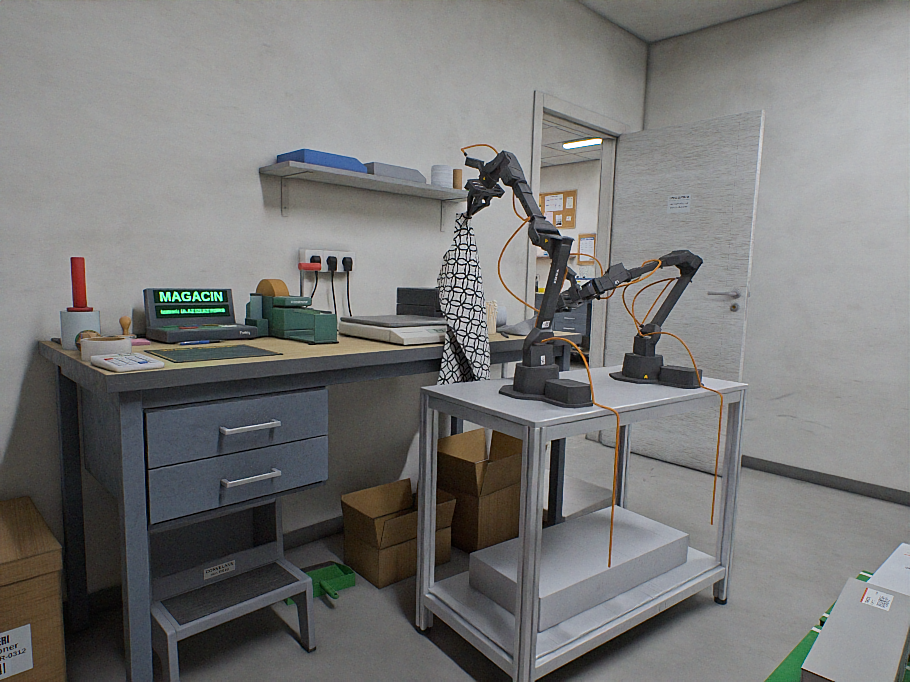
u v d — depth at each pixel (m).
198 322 1.888
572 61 3.287
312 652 1.714
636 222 3.644
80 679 1.576
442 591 1.783
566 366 2.373
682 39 3.660
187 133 1.920
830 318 3.188
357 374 1.671
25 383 1.688
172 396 1.324
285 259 2.208
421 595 1.794
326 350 1.657
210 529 1.824
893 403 3.013
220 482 1.415
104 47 1.735
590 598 1.706
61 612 1.404
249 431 1.453
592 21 3.376
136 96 1.806
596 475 3.329
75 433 1.712
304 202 2.237
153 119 1.846
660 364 1.941
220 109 1.985
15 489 1.698
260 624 1.843
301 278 1.998
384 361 1.686
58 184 1.692
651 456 3.668
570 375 2.024
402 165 2.541
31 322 1.682
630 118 3.765
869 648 0.933
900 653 0.923
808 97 3.194
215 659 1.672
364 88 2.368
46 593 1.378
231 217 2.050
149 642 1.338
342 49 2.281
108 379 1.196
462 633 1.637
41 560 1.360
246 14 2.012
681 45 3.666
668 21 3.478
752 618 1.950
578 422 1.456
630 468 3.469
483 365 1.883
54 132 1.673
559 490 2.433
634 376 1.945
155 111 1.848
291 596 1.766
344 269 2.325
